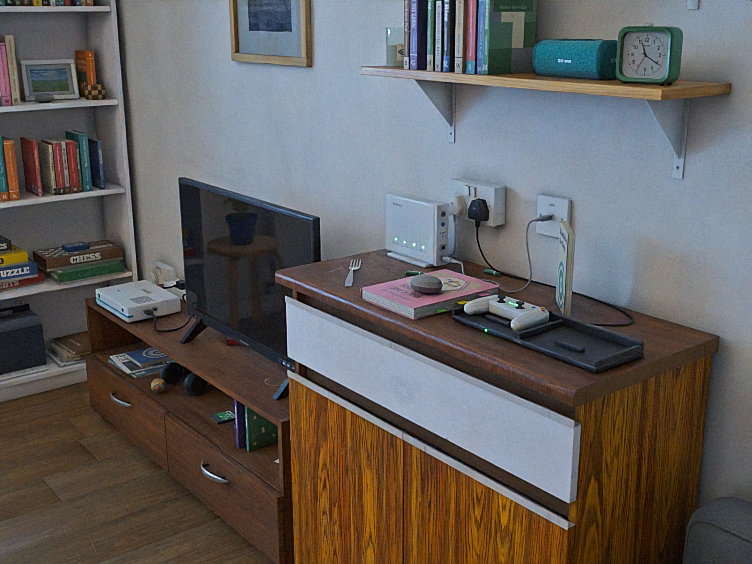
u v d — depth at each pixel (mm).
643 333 1689
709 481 1771
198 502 2811
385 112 2350
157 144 3454
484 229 2139
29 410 3458
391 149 2358
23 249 3708
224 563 2501
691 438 1712
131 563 2502
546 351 1577
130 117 3604
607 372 1508
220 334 2904
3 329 3572
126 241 3736
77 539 2616
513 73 1835
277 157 2800
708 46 1611
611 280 1872
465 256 2208
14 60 3306
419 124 2254
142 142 3557
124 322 3018
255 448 2580
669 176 1720
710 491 1773
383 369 1866
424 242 2119
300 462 2205
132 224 3692
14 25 3499
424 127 2242
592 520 1568
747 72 1563
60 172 3488
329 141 2568
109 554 2544
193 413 2817
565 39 1719
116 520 2713
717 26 1591
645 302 1815
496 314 1739
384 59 2316
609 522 1602
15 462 3062
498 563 1688
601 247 1877
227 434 2677
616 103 1785
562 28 1856
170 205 3459
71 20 3625
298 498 2244
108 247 3738
